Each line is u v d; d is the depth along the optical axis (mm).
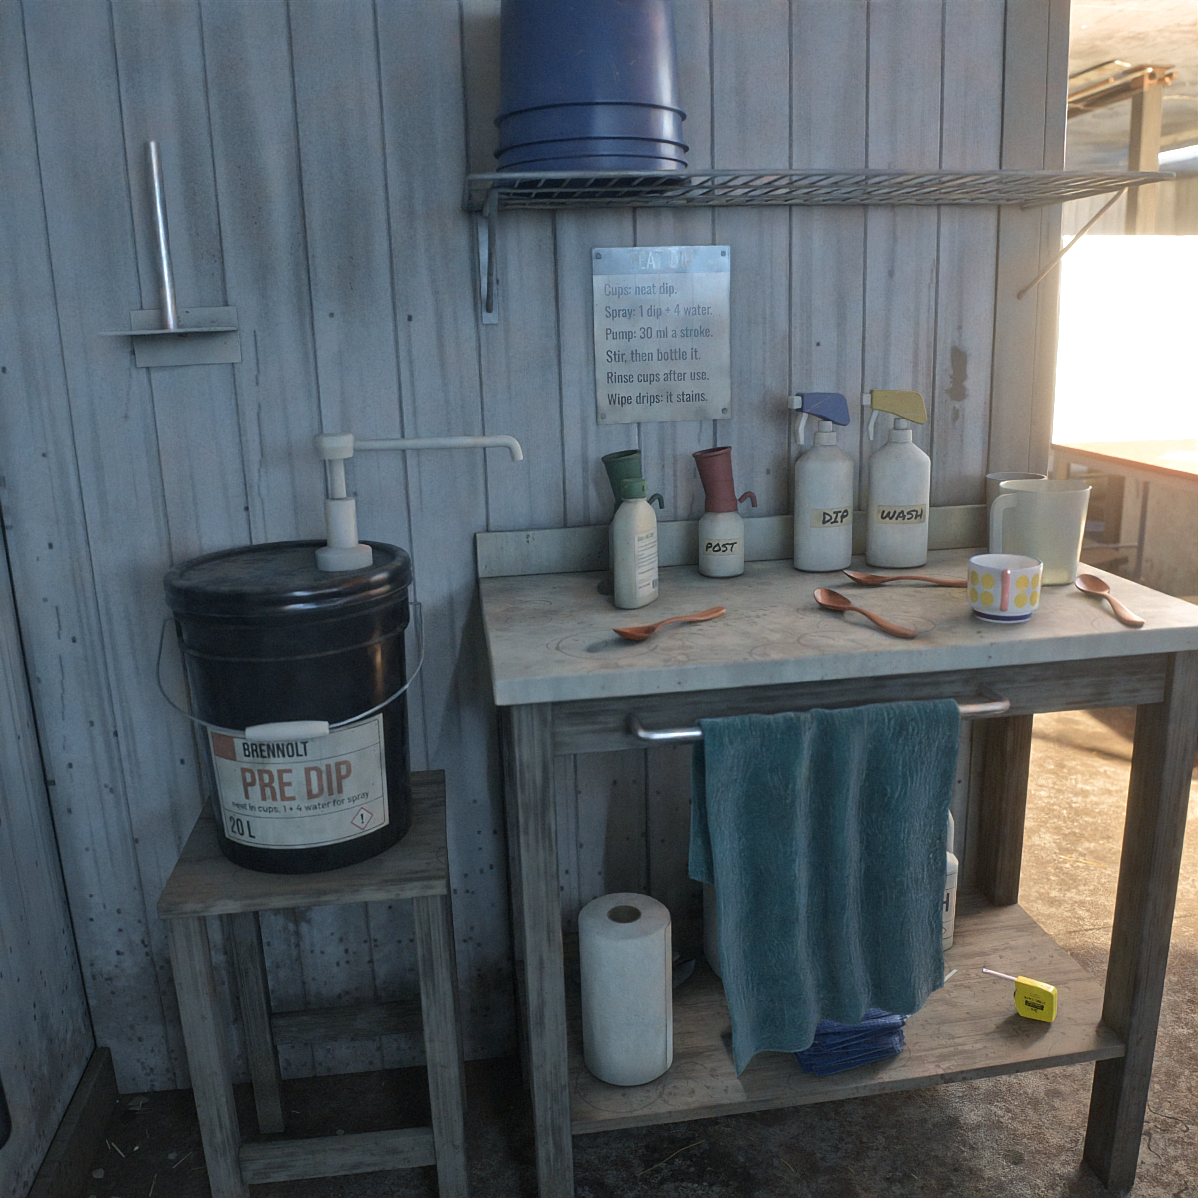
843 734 1217
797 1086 1431
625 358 1632
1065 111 1631
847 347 1678
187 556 1615
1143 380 3744
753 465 1703
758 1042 1320
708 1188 1584
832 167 1608
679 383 1653
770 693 1282
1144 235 4453
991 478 1664
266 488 1607
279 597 1230
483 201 1441
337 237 1537
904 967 1293
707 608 1445
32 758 1626
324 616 1267
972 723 1867
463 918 1823
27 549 1580
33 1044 1538
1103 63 4251
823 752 1228
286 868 1338
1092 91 4599
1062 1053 1468
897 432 1598
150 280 1515
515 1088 1816
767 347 1660
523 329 1604
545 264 1586
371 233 1542
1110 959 1509
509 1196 1581
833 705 1297
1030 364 1719
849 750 1217
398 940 1816
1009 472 1721
